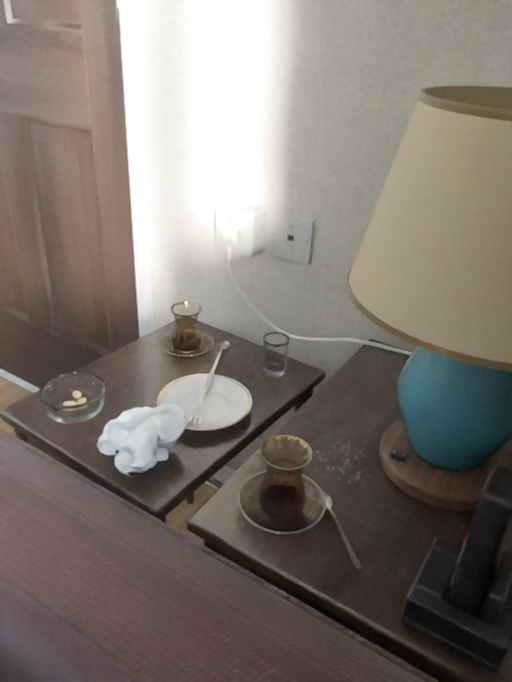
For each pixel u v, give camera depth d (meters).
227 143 1.051
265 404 0.944
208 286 1.216
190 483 0.781
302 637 0.501
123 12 1.062
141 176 1.195
